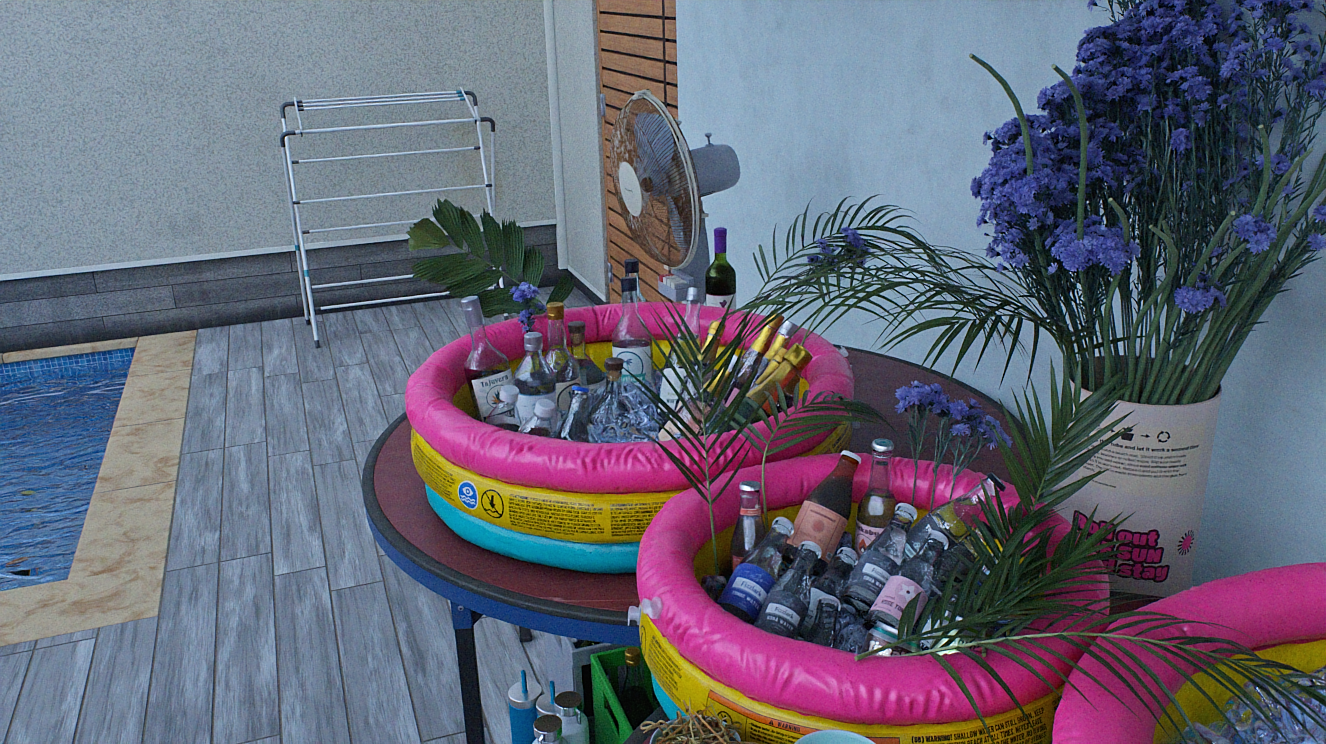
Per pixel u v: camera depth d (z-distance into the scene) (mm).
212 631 2902
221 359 4996
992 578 1272
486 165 5645
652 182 2839
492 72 5506
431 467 1791
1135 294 1991
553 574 1705
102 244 5146
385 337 5235
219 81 5095
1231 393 1816
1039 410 1374
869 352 2638
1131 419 1579
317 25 5161
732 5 3467
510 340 2173
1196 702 1171
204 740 2486
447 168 5582
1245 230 1357
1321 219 1393
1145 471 1597
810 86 3053
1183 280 1712
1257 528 1805
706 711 1224
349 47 5240
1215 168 1683
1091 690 1044
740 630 1195
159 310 5352
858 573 1427
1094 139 1728
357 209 5494
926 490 1555
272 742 2473
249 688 2664
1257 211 1358
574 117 5422
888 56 2655
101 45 4885
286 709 2583
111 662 2782
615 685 2342
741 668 1165
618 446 1625
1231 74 1666
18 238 5018
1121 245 1431
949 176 2486
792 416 1717
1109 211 1724
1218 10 1643
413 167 5522
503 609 1656
